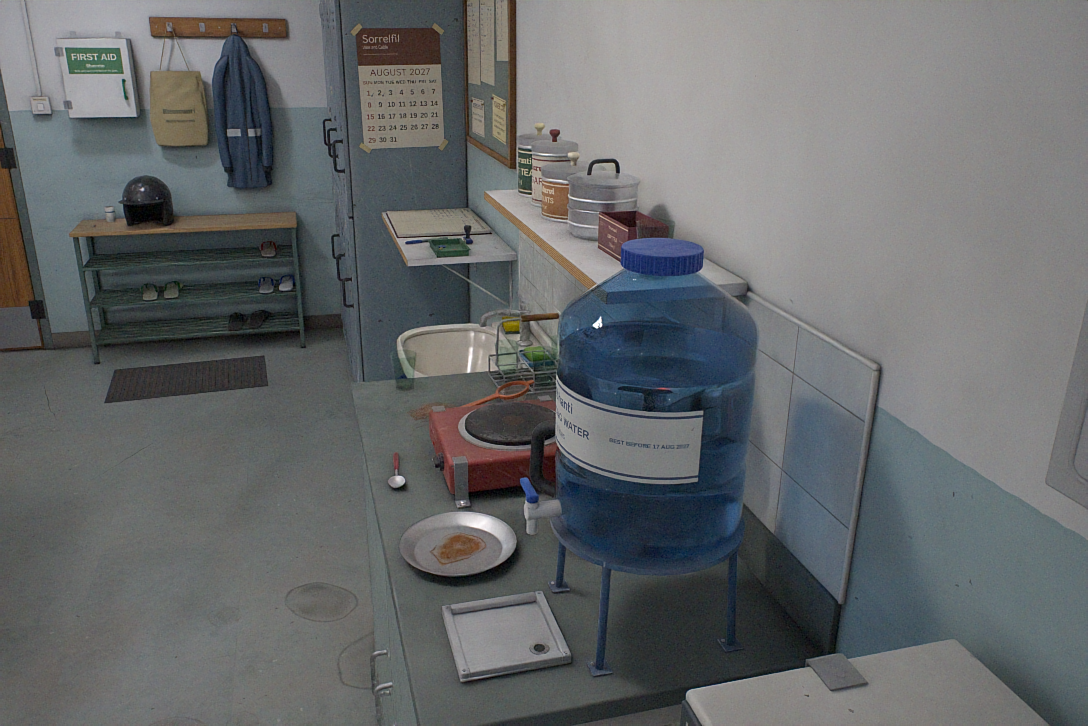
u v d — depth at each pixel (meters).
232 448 3.677
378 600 1.957
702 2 1.425
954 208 0.920
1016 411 0.862
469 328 2.652
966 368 0.922
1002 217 0.858
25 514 3.169
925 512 1.004
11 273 4.586
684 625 1.274
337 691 2.351
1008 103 0.839
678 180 1.571
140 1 4.328
